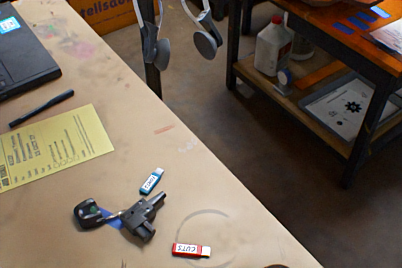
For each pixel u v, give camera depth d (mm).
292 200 1552
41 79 859
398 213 1507
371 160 1683
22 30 977
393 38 1206
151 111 812
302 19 1373
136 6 481
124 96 843
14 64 884
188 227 637
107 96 843
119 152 741
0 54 911
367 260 1380
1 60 895
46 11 1079
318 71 1801
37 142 755
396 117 1620
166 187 689
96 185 691
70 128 780
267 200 1553
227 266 593
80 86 865
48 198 672
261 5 2524
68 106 823
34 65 880
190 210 658
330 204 1538
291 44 1733
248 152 1714
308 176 1629
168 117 801
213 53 522
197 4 2529
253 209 659
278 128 1807
